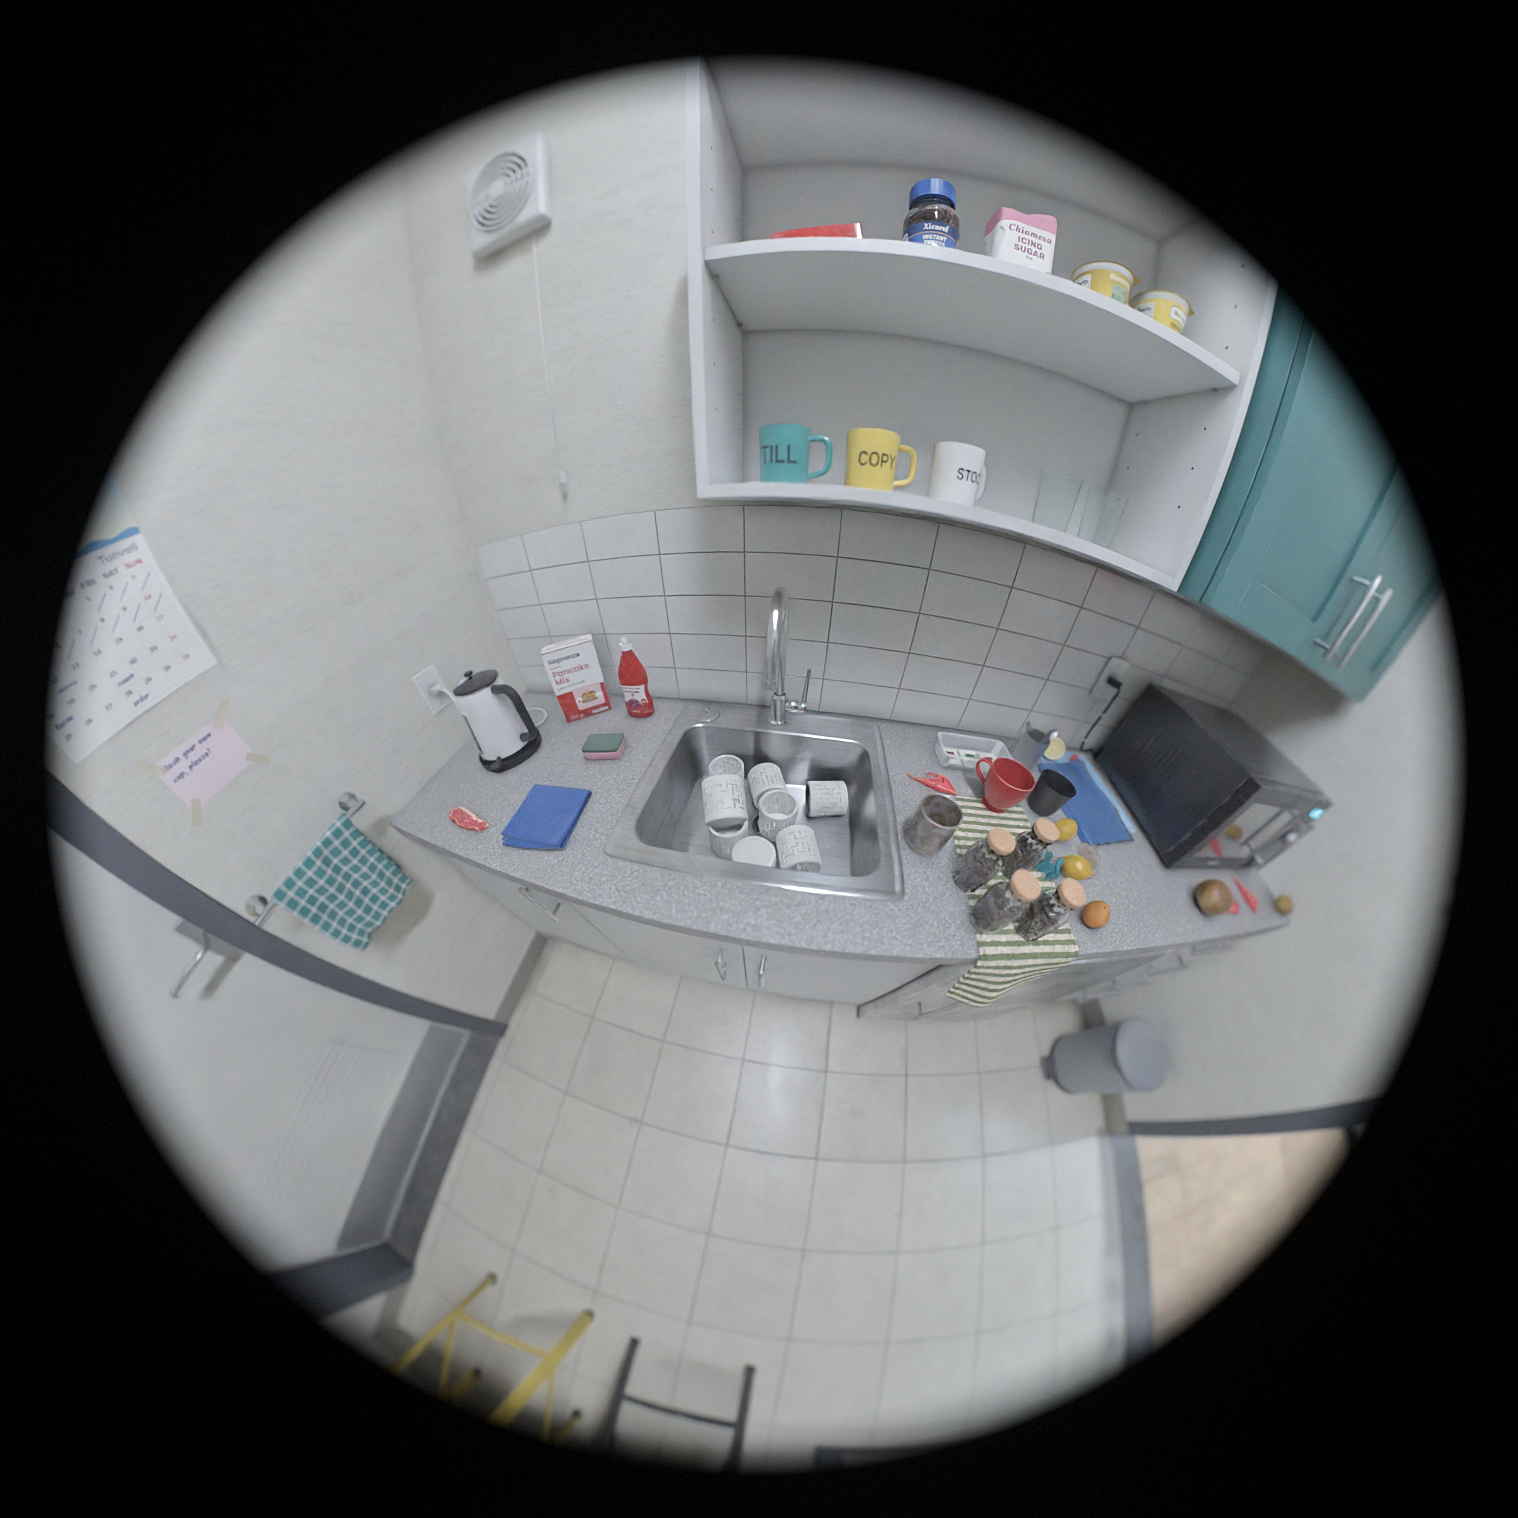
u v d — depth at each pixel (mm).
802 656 777
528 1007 988
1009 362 274
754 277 195
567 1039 924
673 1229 495
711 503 573
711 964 788
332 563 345
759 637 763
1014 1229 385
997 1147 604
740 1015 1042
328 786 419
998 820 590
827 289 211
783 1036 984
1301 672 281
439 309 234
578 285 260
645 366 386
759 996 1095
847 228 141
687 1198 573
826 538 583
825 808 774
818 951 441
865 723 838
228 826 219
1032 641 618
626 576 699
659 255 232
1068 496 393
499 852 535
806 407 411
